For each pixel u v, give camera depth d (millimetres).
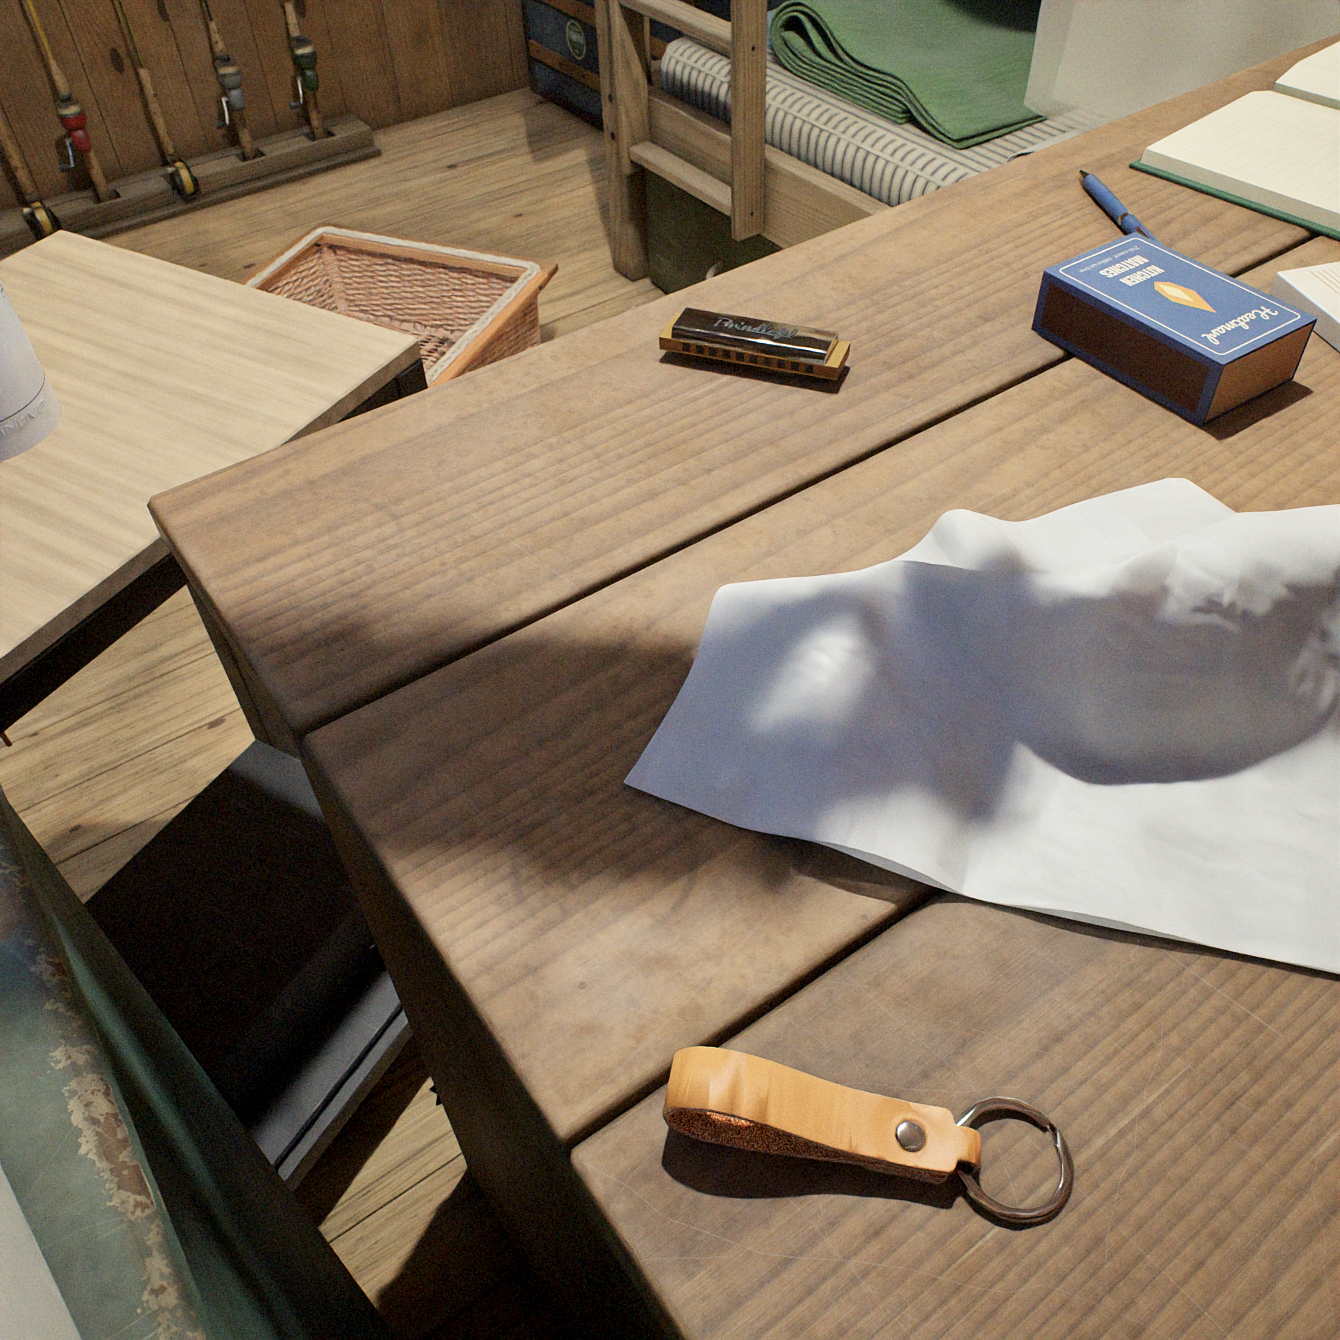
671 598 525
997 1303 324
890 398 626
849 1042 378
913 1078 369
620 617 518
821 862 426
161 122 2661
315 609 528
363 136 2913
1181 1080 366
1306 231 735
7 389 719
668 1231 340
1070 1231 336
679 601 524
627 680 492
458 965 402
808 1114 346
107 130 2691
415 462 602
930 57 1873
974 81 1838
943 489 572
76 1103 279
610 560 544
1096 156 819
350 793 456
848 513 562
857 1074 371
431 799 452
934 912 410
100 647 674
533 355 668
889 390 631
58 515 698
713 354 646
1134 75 1905
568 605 532
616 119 2225
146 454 737
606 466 594
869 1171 350
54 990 302
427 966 638
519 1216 899
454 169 2866
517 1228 981
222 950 1105
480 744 470
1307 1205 339
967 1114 356
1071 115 1839
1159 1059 370
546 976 398
